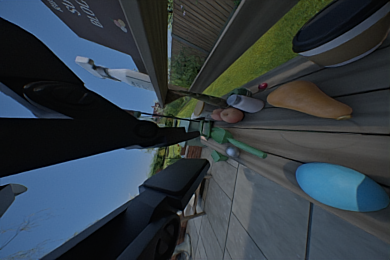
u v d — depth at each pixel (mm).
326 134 134
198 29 2756
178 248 1662
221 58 233
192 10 2324
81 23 115
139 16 75
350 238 422
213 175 1535
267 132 213
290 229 600
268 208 734
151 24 95
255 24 153
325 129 136
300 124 163
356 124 114
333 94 136
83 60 211
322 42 100
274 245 654
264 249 701
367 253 385
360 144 109
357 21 82
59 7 100
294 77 187
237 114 259
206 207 1517
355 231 416
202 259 1326
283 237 621
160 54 159
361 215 100
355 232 415
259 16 142
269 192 752
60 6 99
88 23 114
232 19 152
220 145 374
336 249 447
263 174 200
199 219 1633
